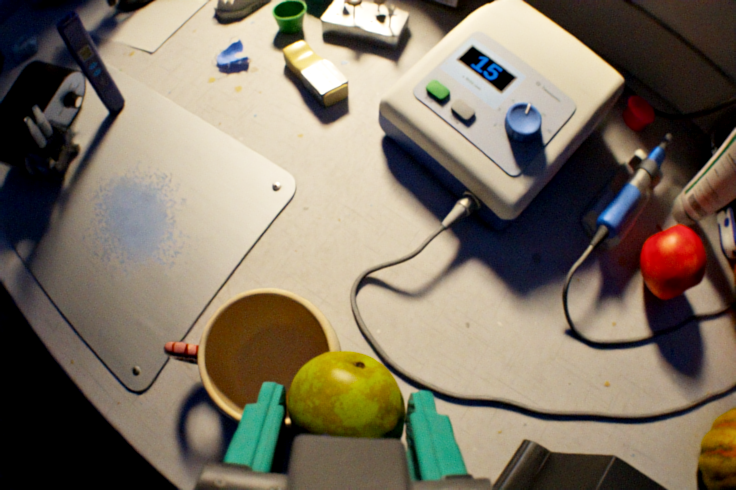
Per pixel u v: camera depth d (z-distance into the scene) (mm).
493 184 340
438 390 330
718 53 329
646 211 397
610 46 452
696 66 376
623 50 443
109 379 325
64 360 328
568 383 336
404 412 205
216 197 384
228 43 458
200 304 350
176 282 356
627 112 427
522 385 336
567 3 442
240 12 467
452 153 350
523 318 356
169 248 366
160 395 324
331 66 415
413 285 364
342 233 378
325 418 189
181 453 308
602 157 417
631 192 351
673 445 312
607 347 347
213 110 422
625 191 354
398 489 96
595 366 341
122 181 388
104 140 407
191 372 333
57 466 533
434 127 355
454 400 332
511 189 336
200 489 113
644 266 339
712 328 353
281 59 448
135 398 322
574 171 409
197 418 320
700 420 319
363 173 398
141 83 438
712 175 321
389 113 372
